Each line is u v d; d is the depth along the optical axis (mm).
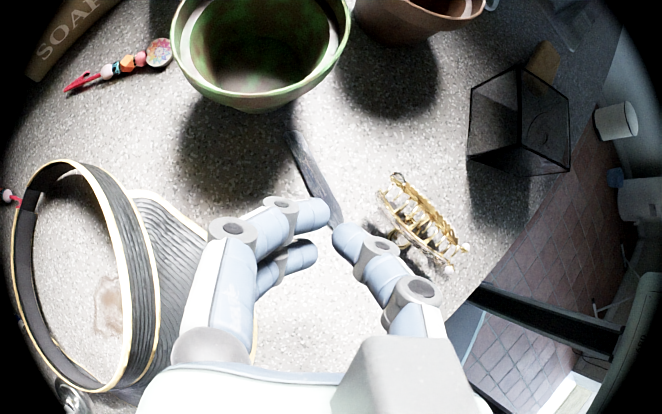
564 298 1481
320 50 201
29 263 177
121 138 217
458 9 218
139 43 218
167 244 199
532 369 1434
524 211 298
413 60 272
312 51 218
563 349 1506
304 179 250
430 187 273
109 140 214
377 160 263
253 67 238
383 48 266
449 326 997
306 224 139
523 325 679
